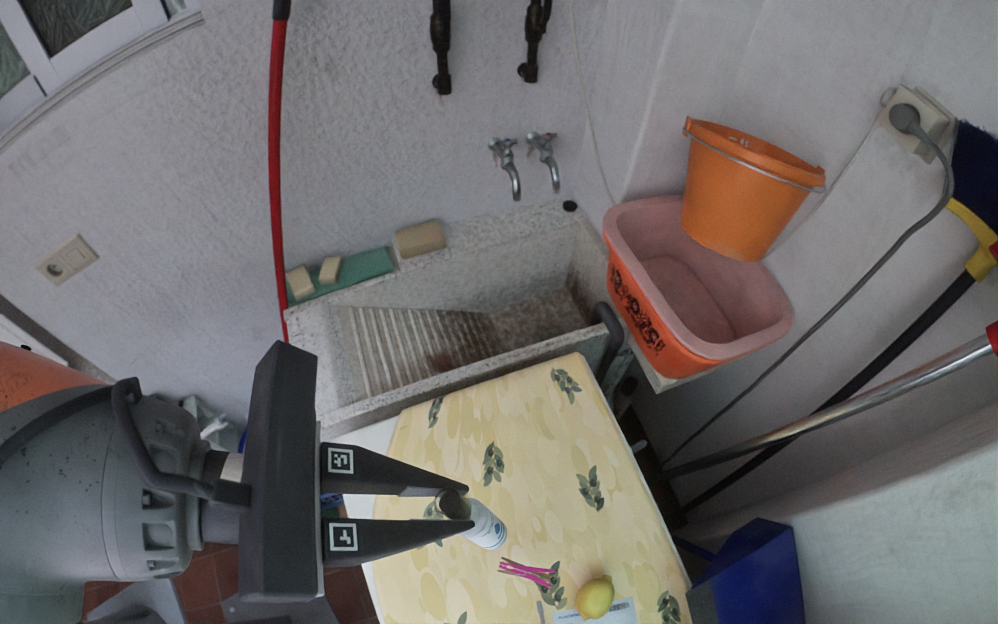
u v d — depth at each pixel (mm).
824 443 689
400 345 905
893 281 448
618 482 628
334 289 858
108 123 372
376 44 499
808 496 621
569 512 608
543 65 635
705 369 774
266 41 414
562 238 996
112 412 137
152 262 644
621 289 782
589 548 586
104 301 640
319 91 534
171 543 146
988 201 237
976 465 245
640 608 550
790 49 424
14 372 102
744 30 461
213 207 626
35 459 99
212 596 1234
